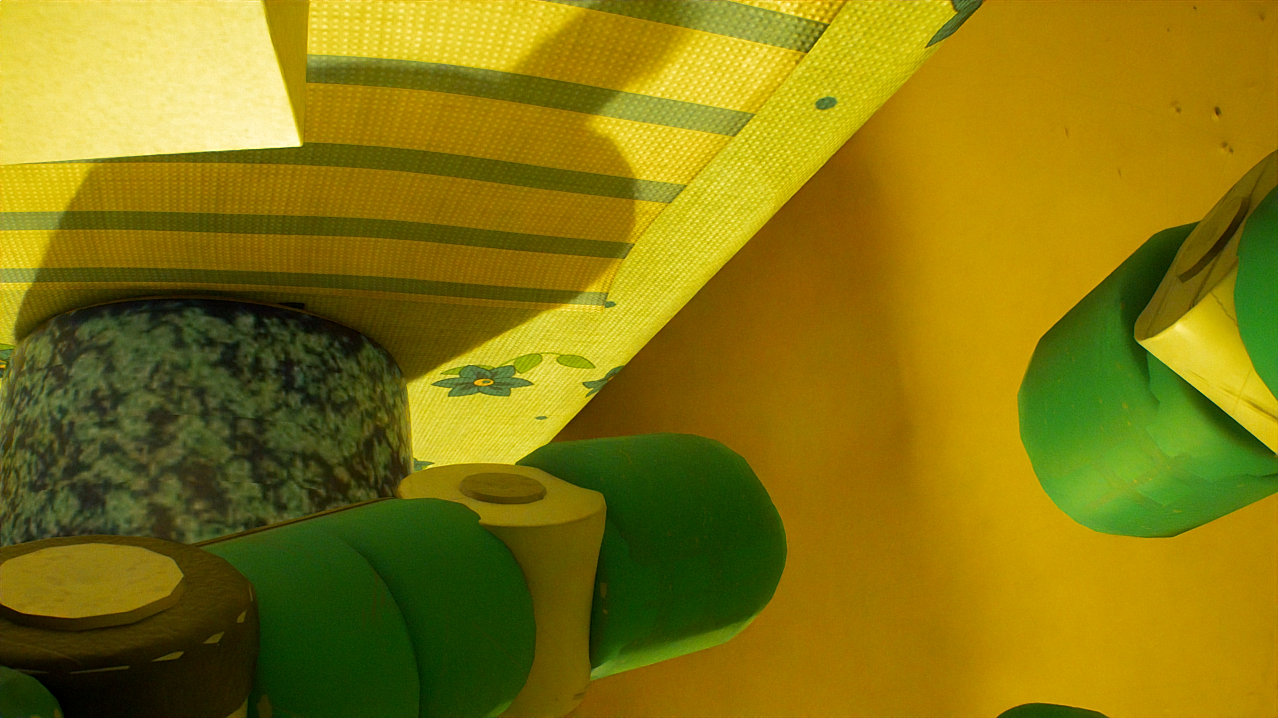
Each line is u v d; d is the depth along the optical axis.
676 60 0.141
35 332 0.194
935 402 0.274
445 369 0.251
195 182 0.157
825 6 0.132
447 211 0.175
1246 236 0.051
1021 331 0.243
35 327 0.197
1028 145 0.241
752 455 0.371
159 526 0.173
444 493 0.075
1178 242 0.066
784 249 0.354
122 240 0.171
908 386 0.285
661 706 0.438
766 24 0.135
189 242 0.174
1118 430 0.067
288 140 0.101
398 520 0.065
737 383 0.384
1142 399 0.064
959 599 0.260
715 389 0.402
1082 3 0.224
